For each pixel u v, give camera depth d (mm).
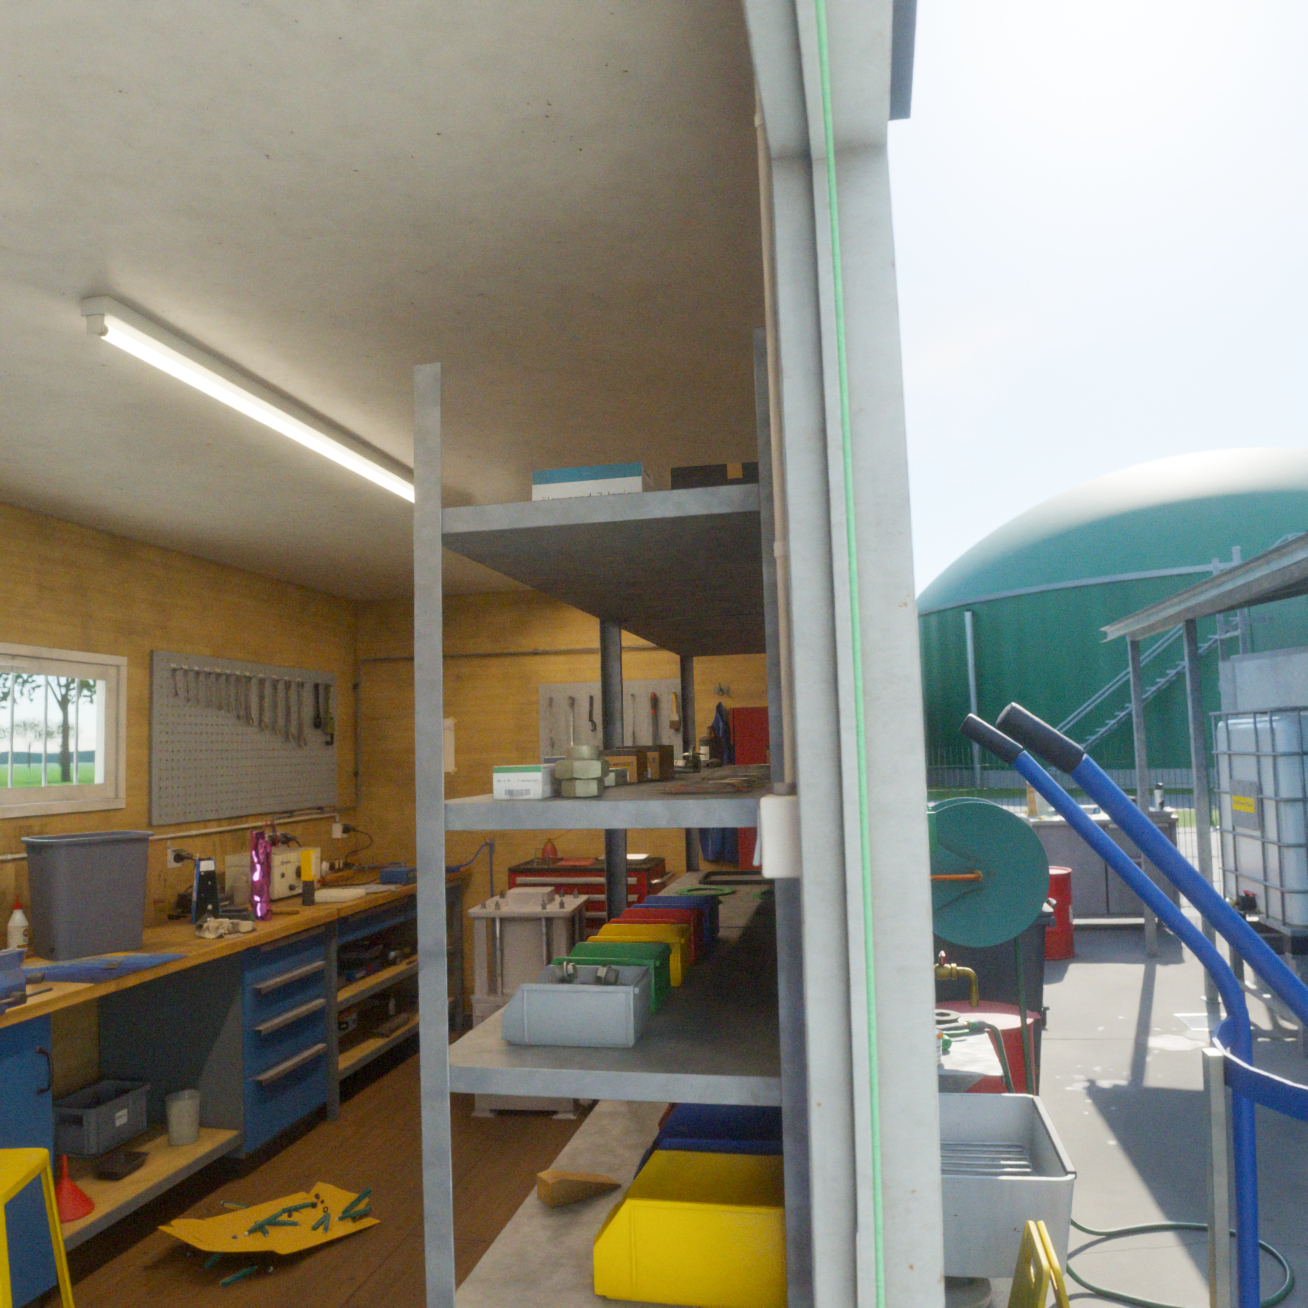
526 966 4185
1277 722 4600
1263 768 4752
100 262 1758
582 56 1277
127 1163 3197
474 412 2654
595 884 4766
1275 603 7427
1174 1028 4978
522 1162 3638
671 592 1713
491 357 2283
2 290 1840
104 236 1669
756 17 733
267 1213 3184
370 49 1246
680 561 1428
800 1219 1054
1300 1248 2752
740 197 1634
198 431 2718
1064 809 1560
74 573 3696
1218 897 1110
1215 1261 1264
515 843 5537
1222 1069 1283
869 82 812
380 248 1763
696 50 1272
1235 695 7475
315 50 1242
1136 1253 2799
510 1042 1224
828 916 858
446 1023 1148
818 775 870
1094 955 6745
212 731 4451
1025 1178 1927
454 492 3470
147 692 4067
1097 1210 3081
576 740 5499
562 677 5561
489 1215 3211
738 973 1578
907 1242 823
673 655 5449
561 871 4792
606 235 1748
